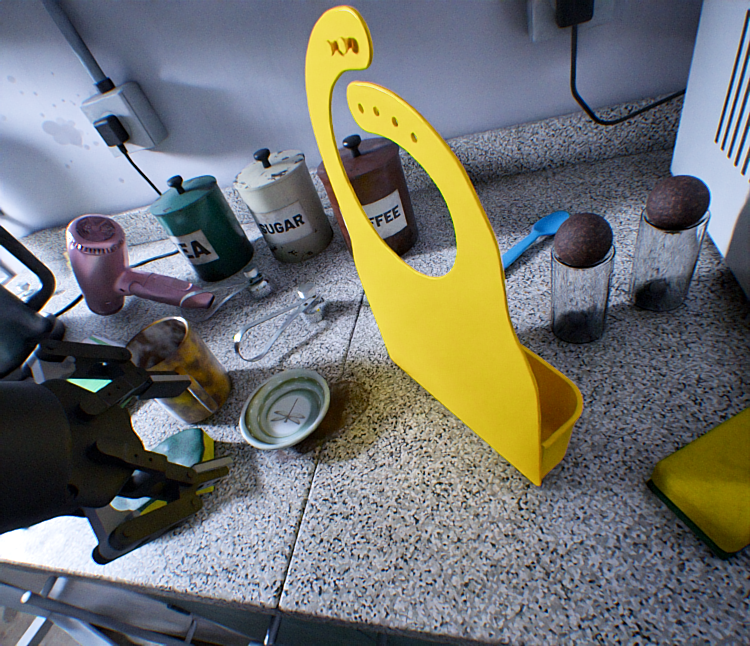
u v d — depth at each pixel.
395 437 0.394
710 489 0.262
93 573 0.387
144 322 0.667
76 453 0.231
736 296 0.390
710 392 0.337
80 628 1.087
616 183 0.561
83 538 0.417
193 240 0.631
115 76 0.659
